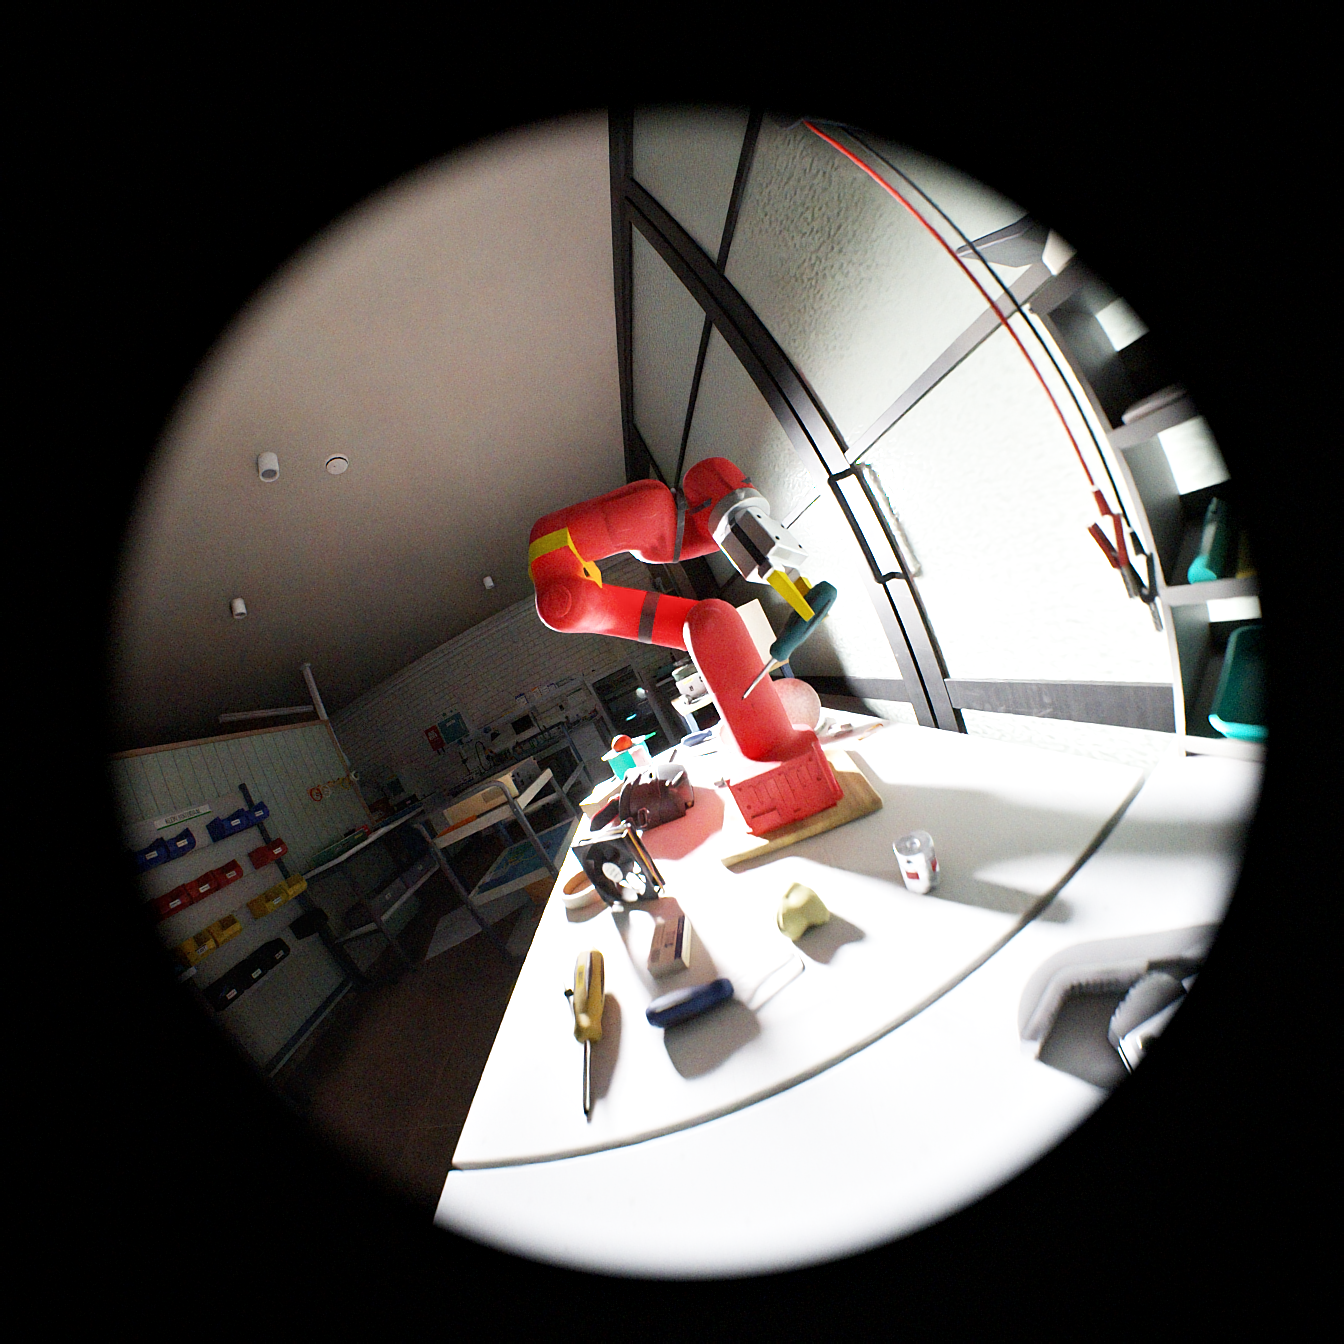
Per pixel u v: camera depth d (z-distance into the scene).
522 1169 0.129
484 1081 0.209
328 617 2.123
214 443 0.649
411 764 3.811
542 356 1.256
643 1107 0.164
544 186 0.563
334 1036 1.156
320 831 1.964
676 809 0.607
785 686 0.712
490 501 2.116
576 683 4.068
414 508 1.748
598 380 1.561
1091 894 0.146
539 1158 0.141
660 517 0.423
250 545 1.134
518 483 2.096
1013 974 0.141
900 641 0.788
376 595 2.303
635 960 0.316
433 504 1.818
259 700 2.357
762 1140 0.123
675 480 1.715
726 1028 0.207
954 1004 0.147
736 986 0.241
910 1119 0.103
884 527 0.673
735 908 0.333
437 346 0.948
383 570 2.091
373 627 2.699
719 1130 0.136
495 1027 1.085
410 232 0.519
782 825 0.413
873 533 0.704
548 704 4.289
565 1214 0.099
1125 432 0.129
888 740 0.505
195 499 0.738
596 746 3.706
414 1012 1.279
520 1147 0.146
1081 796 0.213
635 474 2.560
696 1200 0.099
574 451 2.068
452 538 2.259
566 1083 0.196
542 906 1.595
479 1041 1.022
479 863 3.392
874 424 0.544
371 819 2.515
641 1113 0.160
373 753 4.038
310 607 1.879
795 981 0.222
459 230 0.588
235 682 1.885
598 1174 0.123
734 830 0.460
